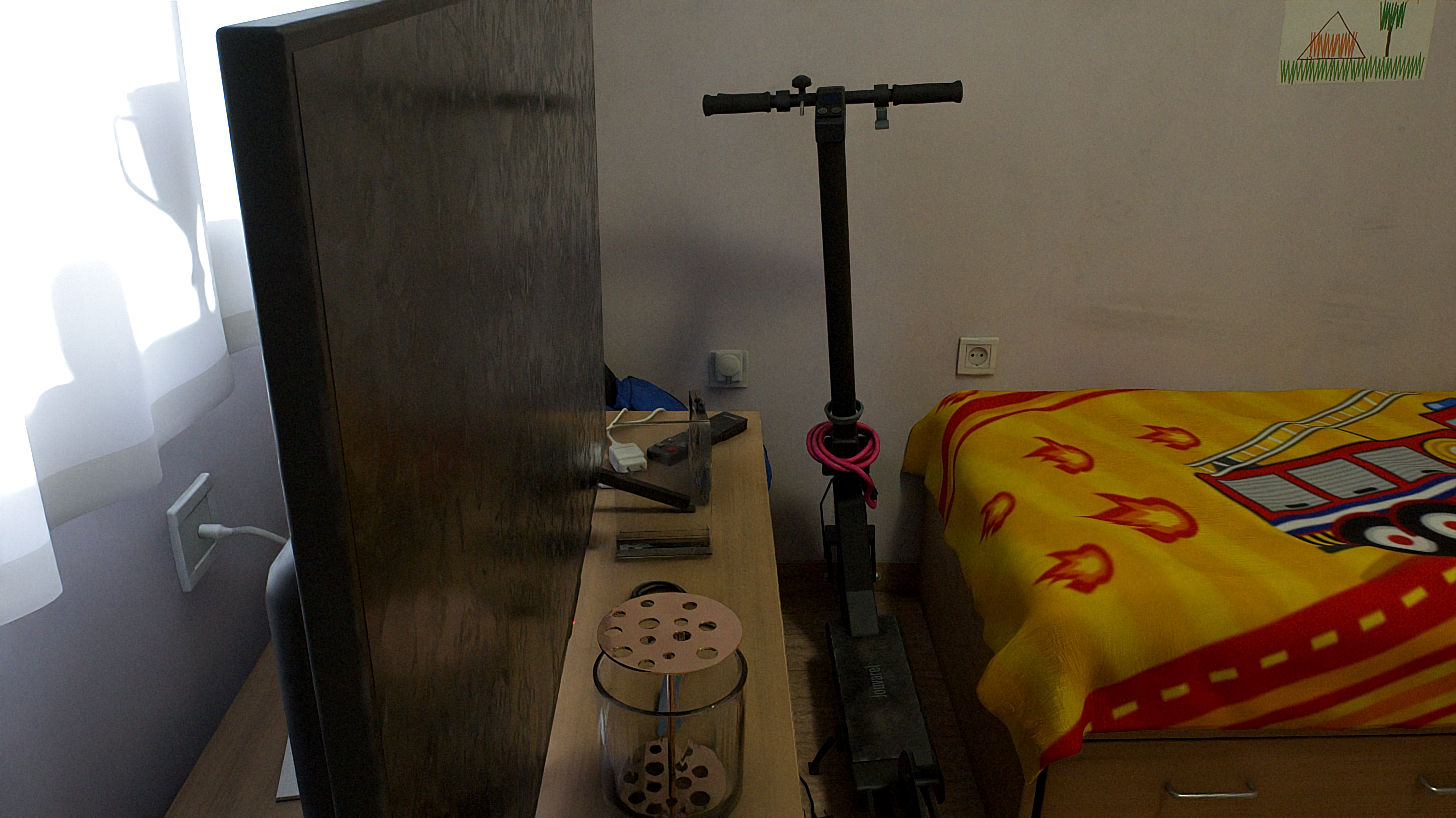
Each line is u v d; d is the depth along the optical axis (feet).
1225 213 7.677
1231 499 6.321
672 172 7.511
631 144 7.438
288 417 1.243
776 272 7.781
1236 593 5.503
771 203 7.601
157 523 3.273
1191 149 7.509
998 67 7.292
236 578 3.834
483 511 2.106
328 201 1.234
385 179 1.456
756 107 6.476
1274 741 5.680
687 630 2.939
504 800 2.315
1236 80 7.344
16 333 2.262
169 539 3.348
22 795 2.598
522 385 2.556
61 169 2.274
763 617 3.927
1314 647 5.457
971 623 6.887
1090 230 7.707
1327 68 7.319
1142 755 5.695
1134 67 7.304
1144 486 6.538
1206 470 6.726
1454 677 5.538
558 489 3.182
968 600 6.968
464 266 1.938
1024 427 7.160
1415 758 5.742
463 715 1.926
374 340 1.410
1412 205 7.675
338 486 1.280
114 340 2.437
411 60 1.581
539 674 2.812
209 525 3.480
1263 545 5.897
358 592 1.348
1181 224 7.701
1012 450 6.941
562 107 3.257
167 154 2.728
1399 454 6.968
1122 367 8.087
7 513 2.031
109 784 2.990
